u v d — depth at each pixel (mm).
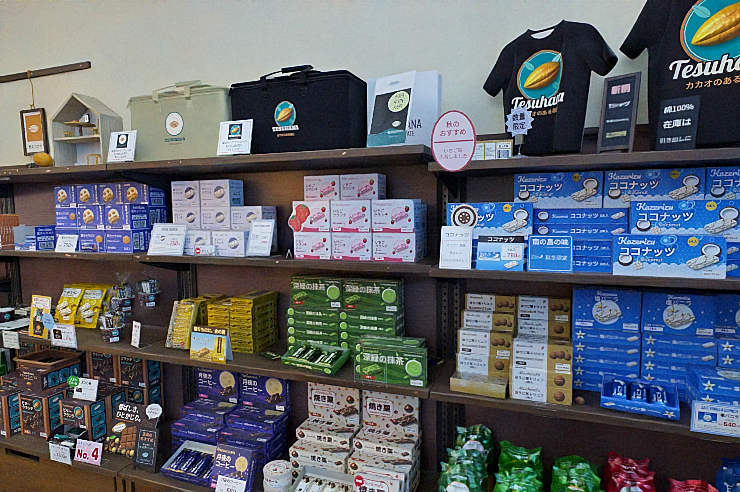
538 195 1370
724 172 1203
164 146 1699
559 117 1341
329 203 1572
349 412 1811
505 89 1491
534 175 1369
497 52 1574
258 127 1549
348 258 1556
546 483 1624
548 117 1399
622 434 1522
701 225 1145
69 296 2289
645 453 1503
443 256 1356
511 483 1341
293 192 1883
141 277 2222
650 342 1320
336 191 1674
